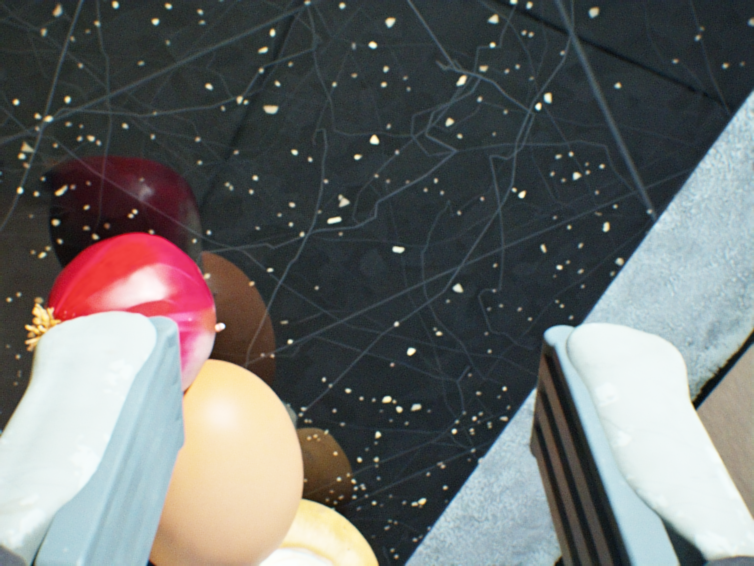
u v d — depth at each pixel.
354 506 0.291
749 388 1.554
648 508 0.082
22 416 0.090
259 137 0.215
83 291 0.199
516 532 1.808
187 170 0.216
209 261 0.231
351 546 0.269
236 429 0.218
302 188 0.225
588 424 0.091
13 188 0.210
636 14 0.217
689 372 1.650
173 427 0.107
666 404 0.094
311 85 0.211
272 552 0.238
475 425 0.282
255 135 0.215
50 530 0.077
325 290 0.243
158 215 0.221
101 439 0.087
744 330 1.622
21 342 0.233
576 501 0.092
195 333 0.206
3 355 0.234
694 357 1.627
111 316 0.103
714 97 0.234
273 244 0.232
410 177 0.229
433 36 0.210
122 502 0.083
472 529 1.777
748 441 1.530
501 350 0.267
